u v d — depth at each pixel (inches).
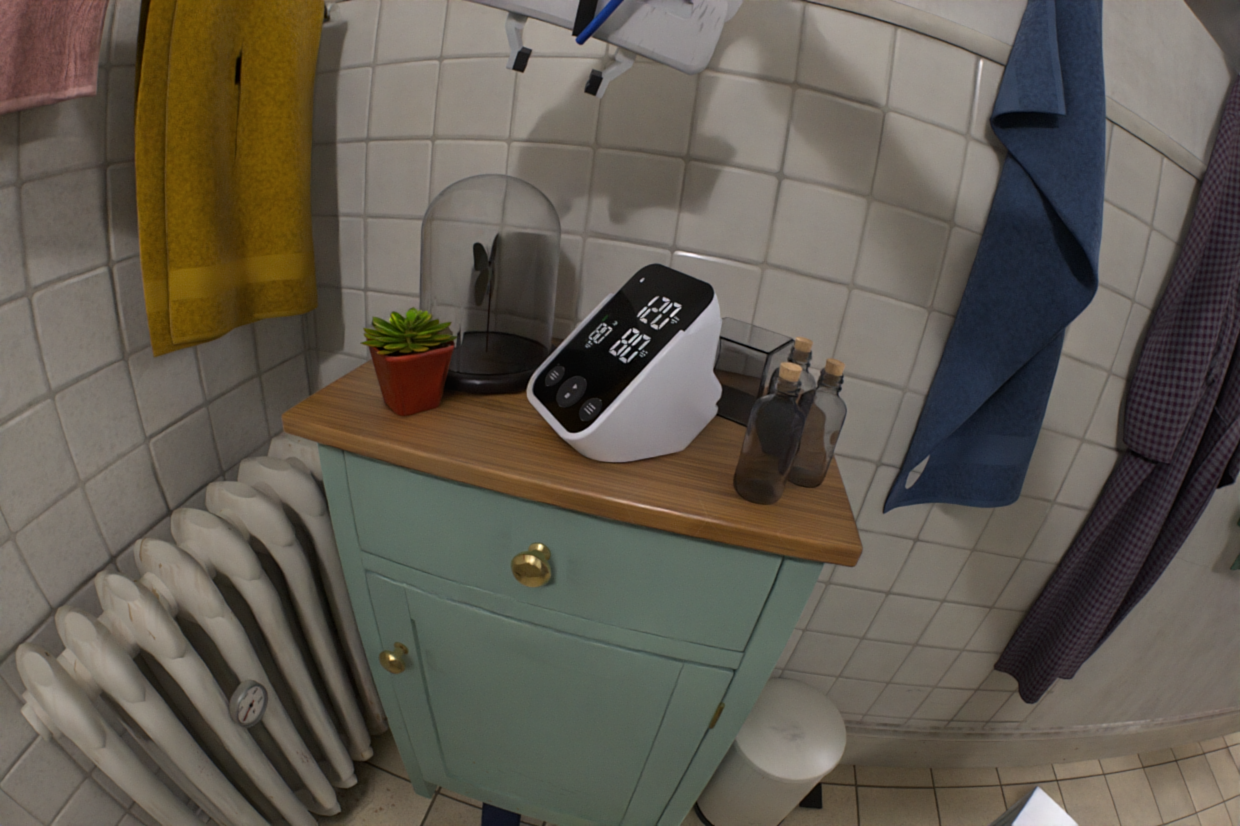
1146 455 18.70
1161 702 28.21
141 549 15.74
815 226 21.47
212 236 16.51
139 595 13.63
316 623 22.60
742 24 18.12
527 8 11.38
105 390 15.77
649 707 20.35
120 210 14.34
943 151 18.42
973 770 34.54
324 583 24.42
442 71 21.45
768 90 19.27
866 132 19.04
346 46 21.37
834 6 16.63
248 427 25.89
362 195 25.11
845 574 28.98
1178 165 13.95
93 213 13.01
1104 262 17.89
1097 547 23.32
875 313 22.47
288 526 20.35
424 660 22.41
